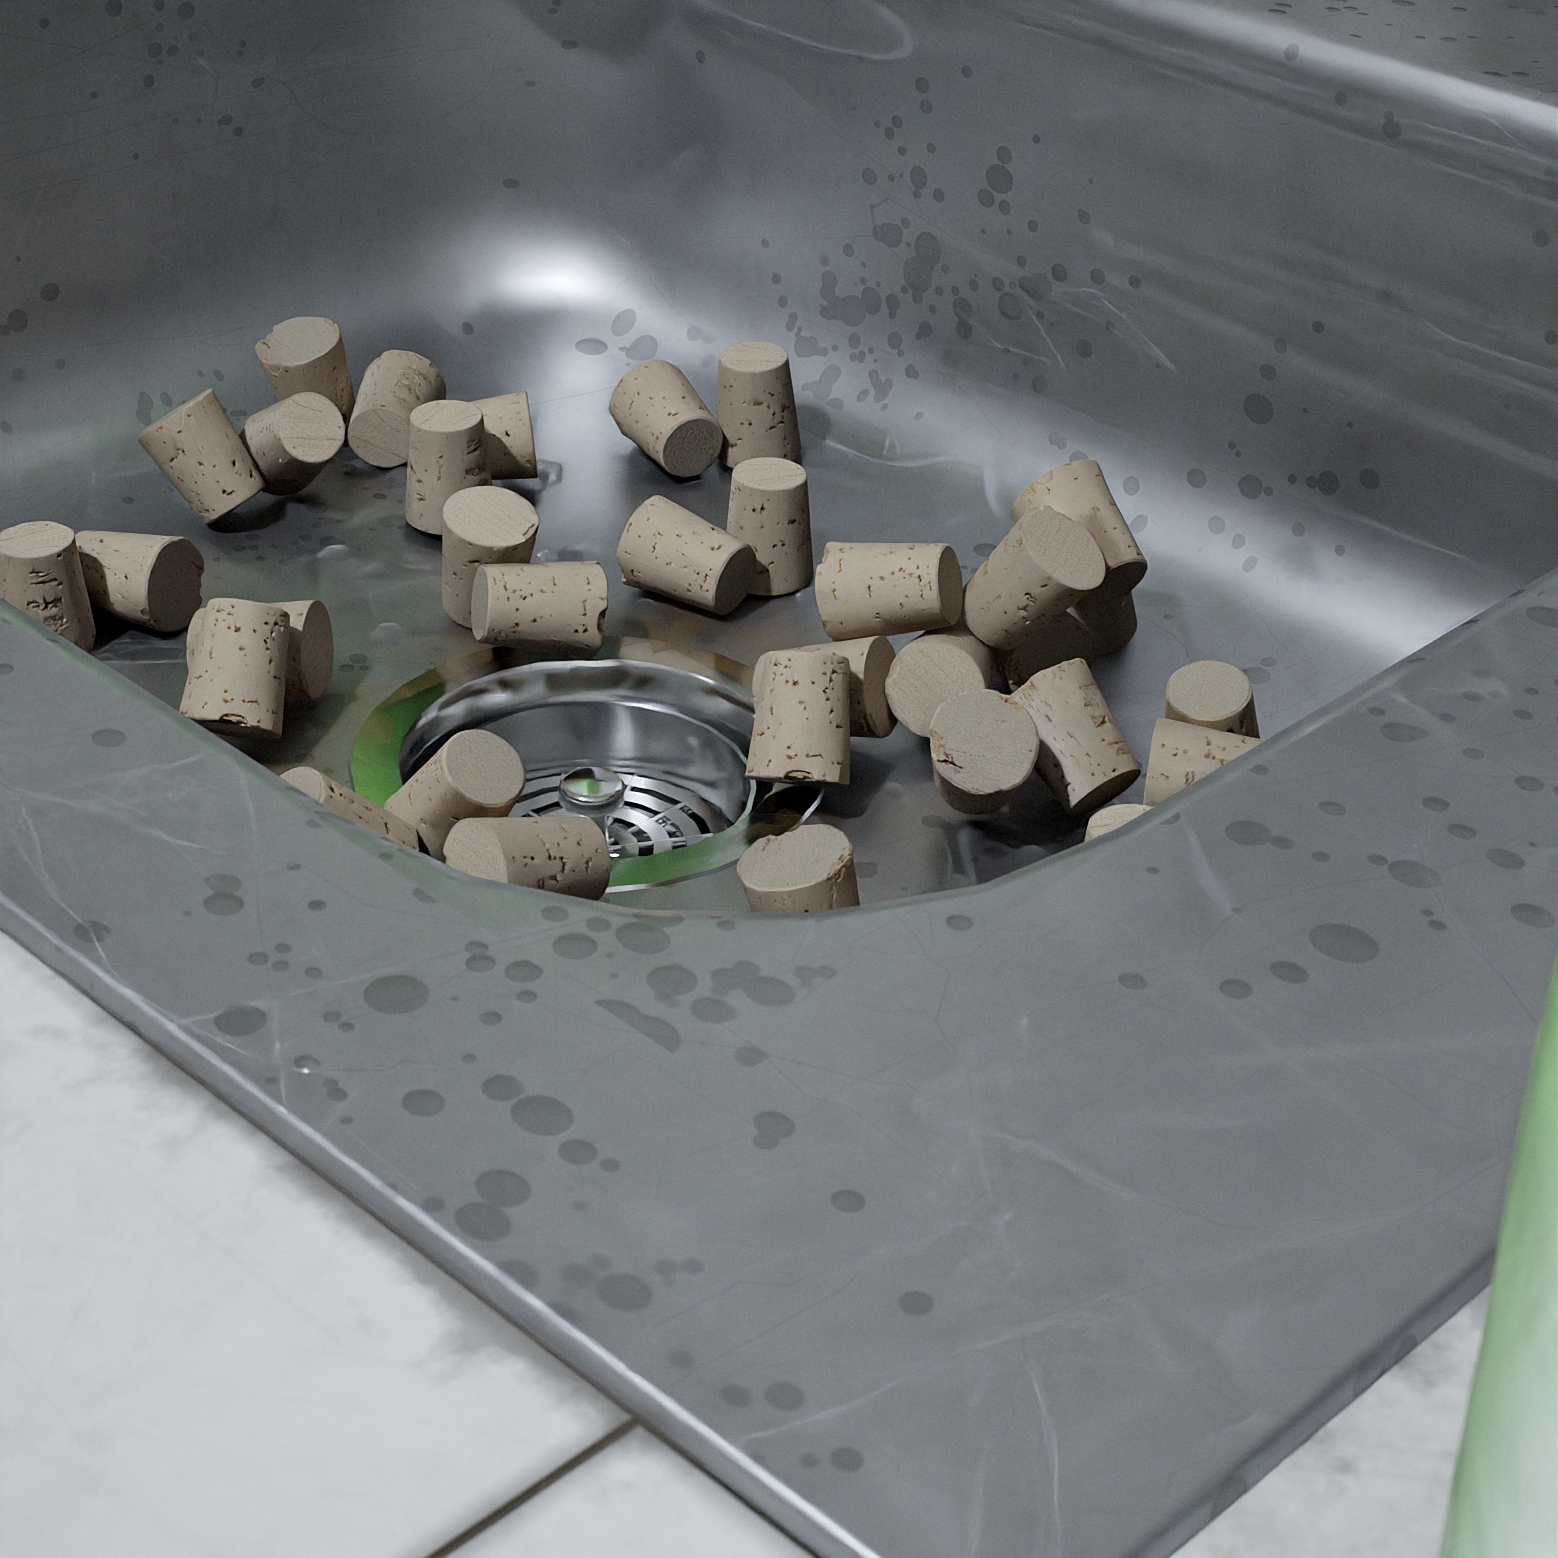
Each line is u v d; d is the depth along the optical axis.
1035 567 0.650
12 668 0.414
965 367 0.785
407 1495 0.286
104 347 0.798
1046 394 0.767
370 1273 0.313
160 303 0.808
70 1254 0.315
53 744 0.397
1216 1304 0.306
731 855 0.636
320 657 0.684
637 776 0.713
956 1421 0.291
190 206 0.806
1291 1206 0.320
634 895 0.623
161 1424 0.294
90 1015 0.351
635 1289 0.306
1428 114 0.659
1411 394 0.687
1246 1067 0.341
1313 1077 0.340
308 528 0.761
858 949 0.360
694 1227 0.315
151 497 0.772
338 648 0.710
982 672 0.660
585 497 0.781
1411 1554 0.282
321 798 0.590
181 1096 0.338
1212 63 0.697
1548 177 0.643
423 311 0.860
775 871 0.577
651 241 0.857
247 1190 0.325
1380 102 0.667
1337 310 0.694
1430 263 0.672
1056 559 0.653
